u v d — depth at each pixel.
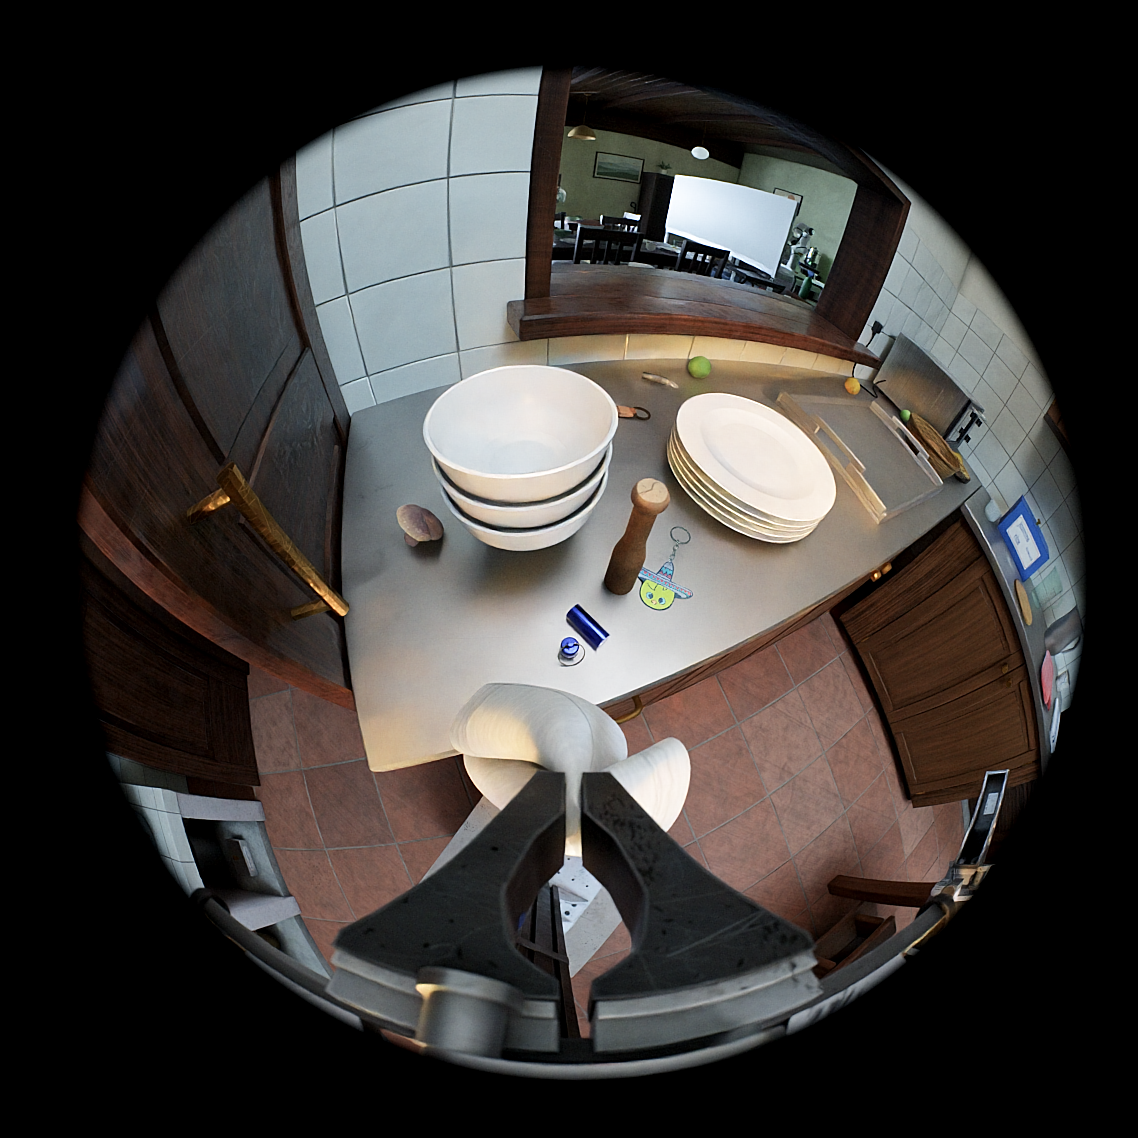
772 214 1.635
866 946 0.335
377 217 0.240
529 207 0.310
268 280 0.164
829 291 0.657
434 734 0.285
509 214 0.313
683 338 0.608
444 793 0.941
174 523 0.097
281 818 0.757
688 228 2.594
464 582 0.361
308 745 0.930
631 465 0.465
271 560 0.212
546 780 0.098
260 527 0.145
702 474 0.393
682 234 2.751
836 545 0.438
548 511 0.263
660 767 0.130
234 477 0.115
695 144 2.604
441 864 0.491
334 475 0.397
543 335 0.437
